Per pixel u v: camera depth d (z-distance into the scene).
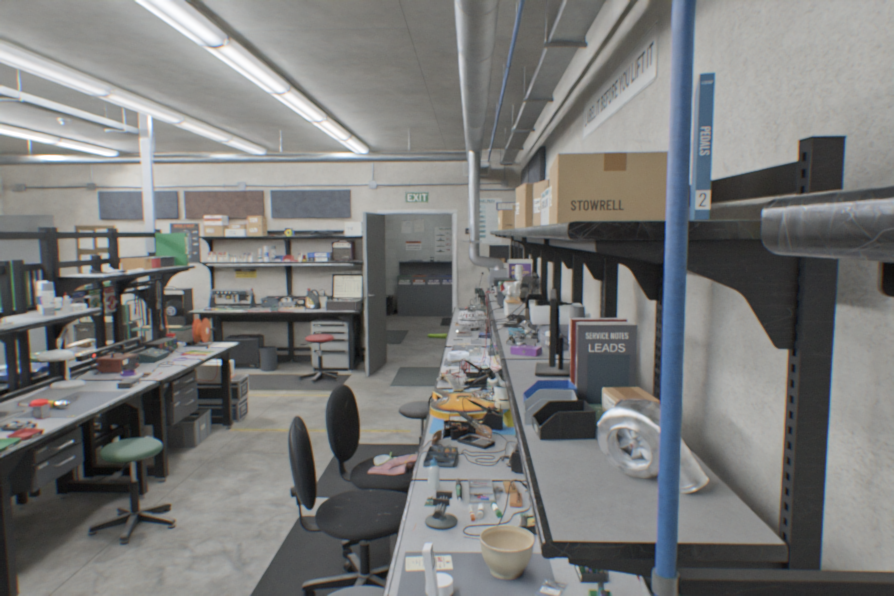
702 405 1.821
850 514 1.108
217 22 3.433
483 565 1.957
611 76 2.997
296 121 6.461
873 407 1.044
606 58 3.126
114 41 3.762
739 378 1.568
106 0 3.103
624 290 2.756
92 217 8.995
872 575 0.684
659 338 1.767
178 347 5.770
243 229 8.605
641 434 1.257
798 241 0.292
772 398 1.396
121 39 3.724
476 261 6.054
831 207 0.264
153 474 4.672
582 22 2.809
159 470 4.664
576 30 2.920
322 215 8.811
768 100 1.414
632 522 1.119
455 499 2.448
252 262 8.575
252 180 8.855
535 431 1.623
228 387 5.900
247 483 4.650
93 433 4.694
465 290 8.896
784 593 0.676
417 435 5.738
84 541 3.781
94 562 3.538
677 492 0.673
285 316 8.893
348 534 2.882
